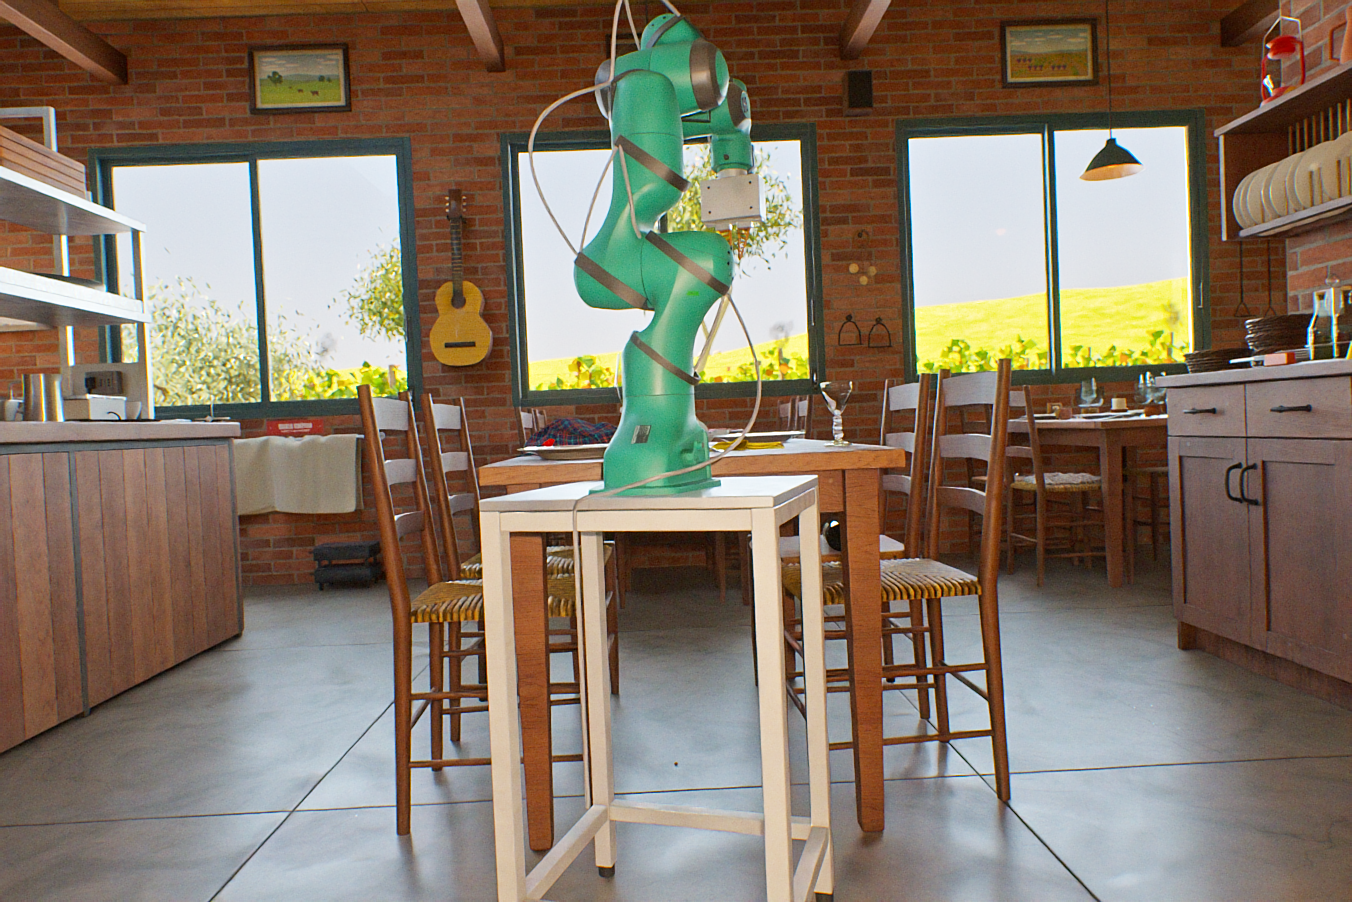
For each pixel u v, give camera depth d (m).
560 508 1.233
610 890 1.572
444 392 5.086
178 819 1.949
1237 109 5.158
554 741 2.336
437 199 5.059
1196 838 1.667
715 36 5.077
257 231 5.047
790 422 4.577
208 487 3.538
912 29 5.104
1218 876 1.531
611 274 1.342
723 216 1.879
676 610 3.914
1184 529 2.877
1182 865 1.572
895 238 5.129
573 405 5.107
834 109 5.103
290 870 1.696
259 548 5.082
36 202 2.715
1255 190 2.776
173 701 2.851
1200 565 2.801
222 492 3.652
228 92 5.020
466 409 5.093
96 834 1.892
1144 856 1.610
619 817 1.604
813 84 5.100
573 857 1.464
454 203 4.968
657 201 1.341
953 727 2.311
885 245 5.128
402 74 5.043
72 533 2.698
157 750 2.398
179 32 5.008
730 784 2.009
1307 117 2.745
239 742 2.434
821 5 5.088
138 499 3.052
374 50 5.036
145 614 3.064
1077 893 1.497
